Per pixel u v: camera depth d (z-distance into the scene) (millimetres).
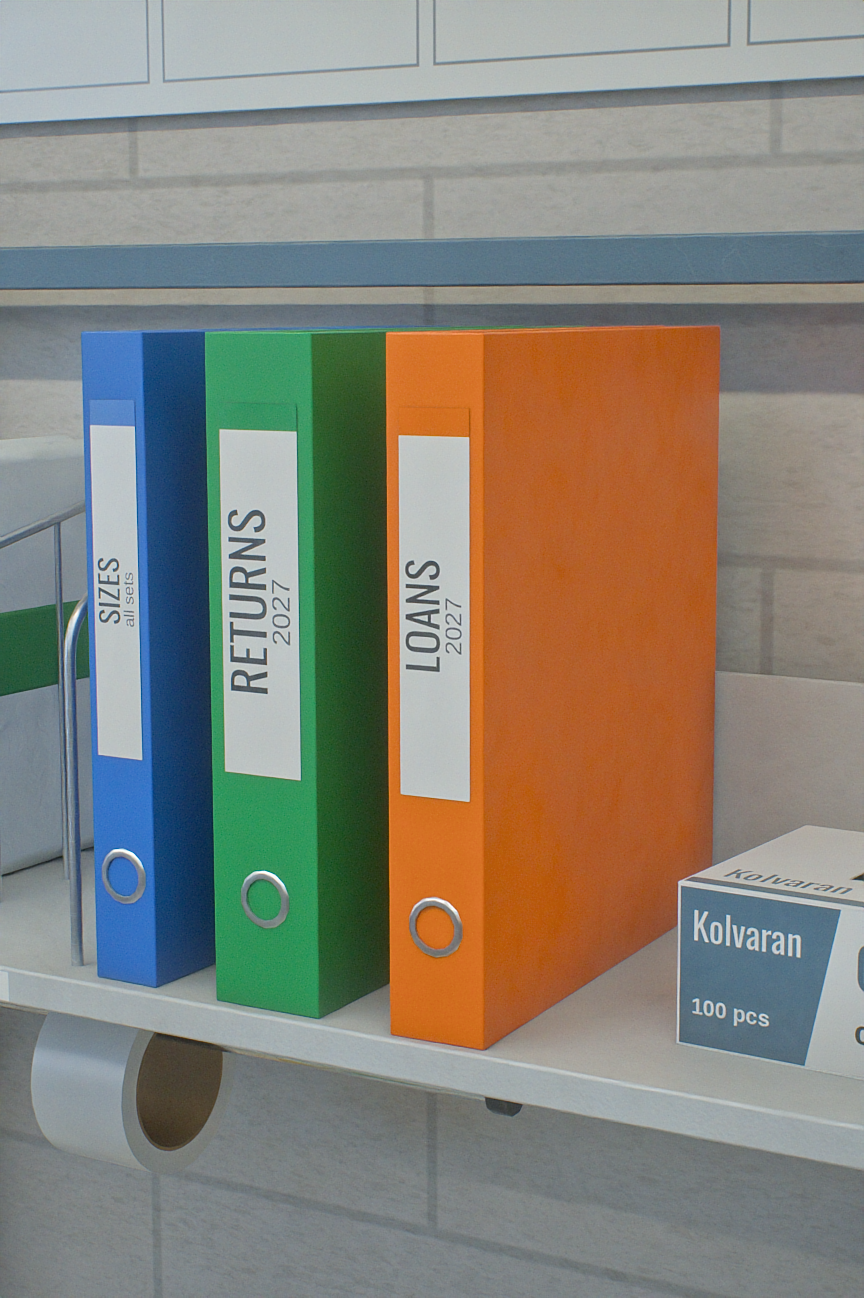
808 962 930
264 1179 1419
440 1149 1349
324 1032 996
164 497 1030
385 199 1286
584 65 1204
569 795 1023
